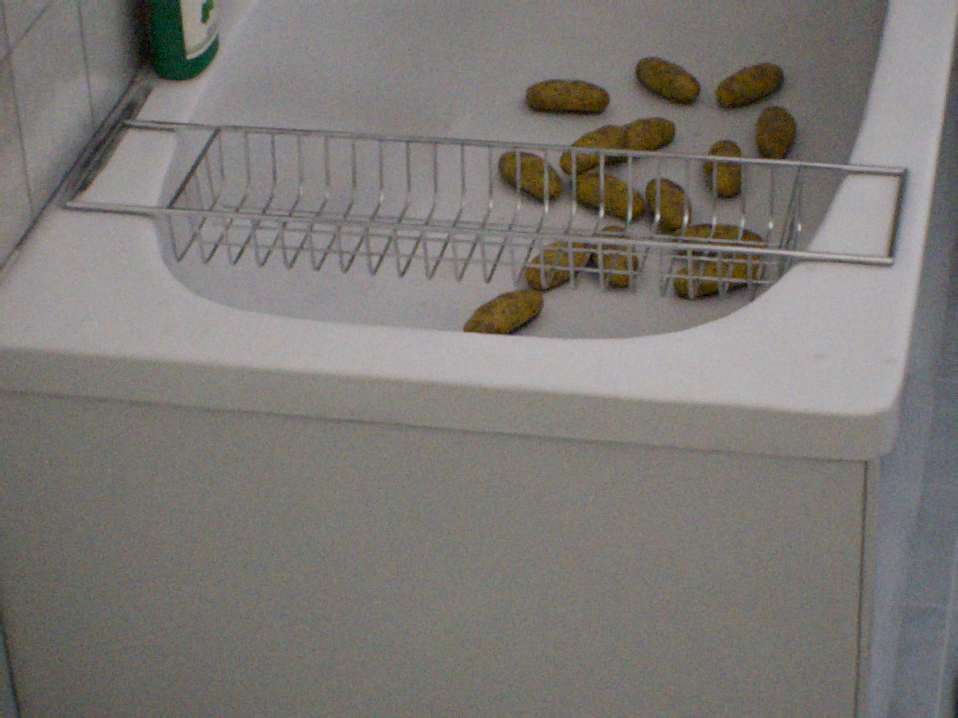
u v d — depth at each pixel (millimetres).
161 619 2164
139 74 2415
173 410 2049
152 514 2108
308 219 2176
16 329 2067
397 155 2998
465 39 3251
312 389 2004
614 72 3315
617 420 1959
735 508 1982
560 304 2872
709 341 2002
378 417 2005
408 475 2032
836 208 2160
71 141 2268
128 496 2104
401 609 2103
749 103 3232
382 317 2846
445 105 3163
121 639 2186
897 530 2268
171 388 2033
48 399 2070
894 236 2105
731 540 1999
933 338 2686
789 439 1935
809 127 3172
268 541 2096
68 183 2259
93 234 2184
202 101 2396
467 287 2907
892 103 2305
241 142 2506
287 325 2051
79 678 2220
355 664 2144
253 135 2542
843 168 2206
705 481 1975
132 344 2040
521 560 2052
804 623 2025
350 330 2041
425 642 2116
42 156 2205
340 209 2810
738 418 1935
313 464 2047
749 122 3193
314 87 2730
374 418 2006
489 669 2116
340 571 2096
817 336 2000
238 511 2087
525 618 2081
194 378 2023
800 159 3109
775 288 2062
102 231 2187
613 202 3005
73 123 2269
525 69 3321
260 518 2086
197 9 2383
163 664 2190
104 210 2217
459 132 3172
